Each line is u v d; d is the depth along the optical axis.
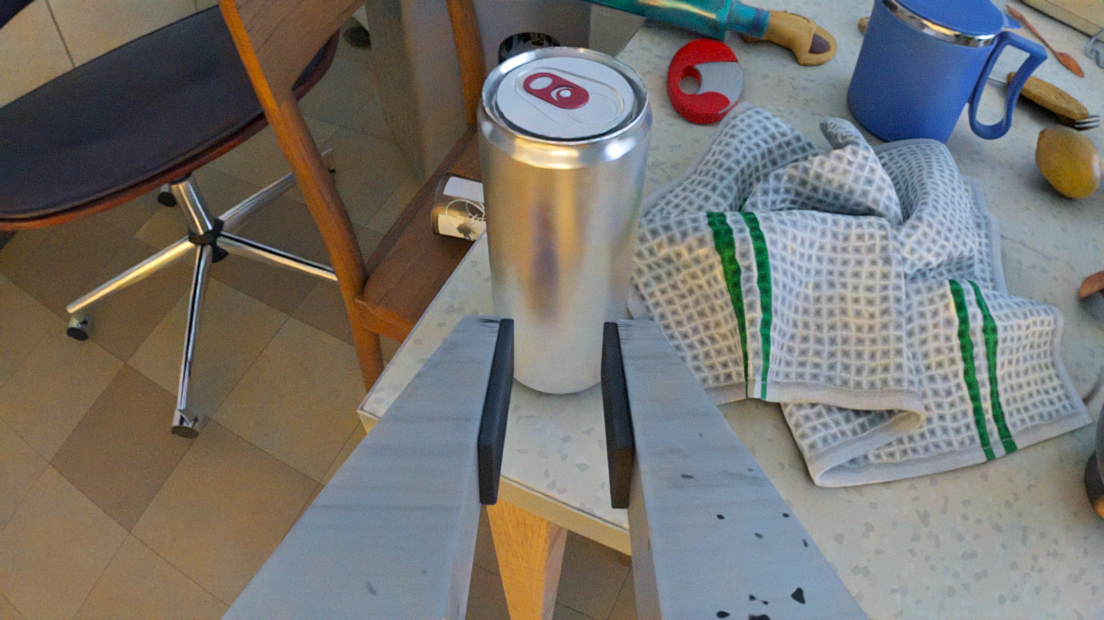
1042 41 0.566
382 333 0.783
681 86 0.469
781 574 0.057
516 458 0.300
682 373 0.091
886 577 0.268
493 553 1.017
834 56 0.508
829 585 0.055
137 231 1.396
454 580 0.059
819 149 0.388
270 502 1.044
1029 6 0.617
